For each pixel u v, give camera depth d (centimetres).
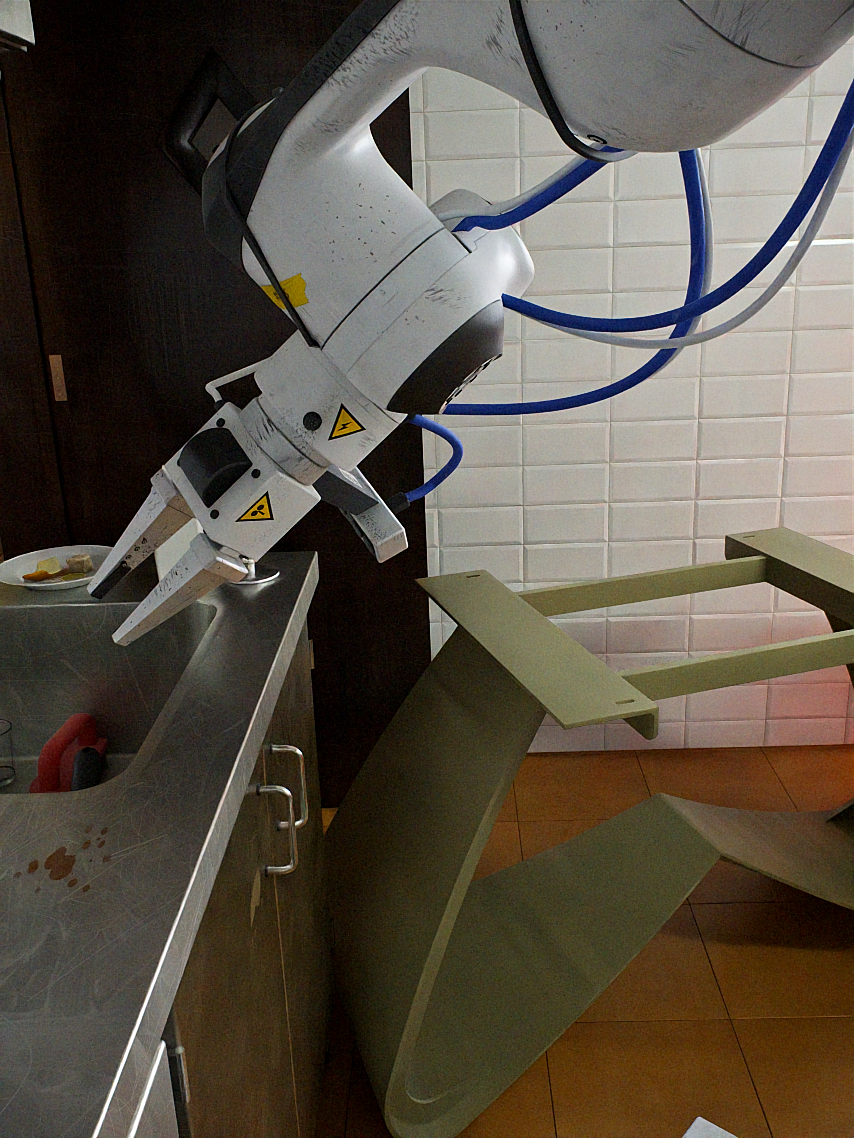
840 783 267.5
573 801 264.1
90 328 227.1
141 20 208.5
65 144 215.6
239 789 98.2
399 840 180.8
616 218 244.9
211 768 96.6
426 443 261.9
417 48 44.0
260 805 118.8
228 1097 98.7
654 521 267.4
